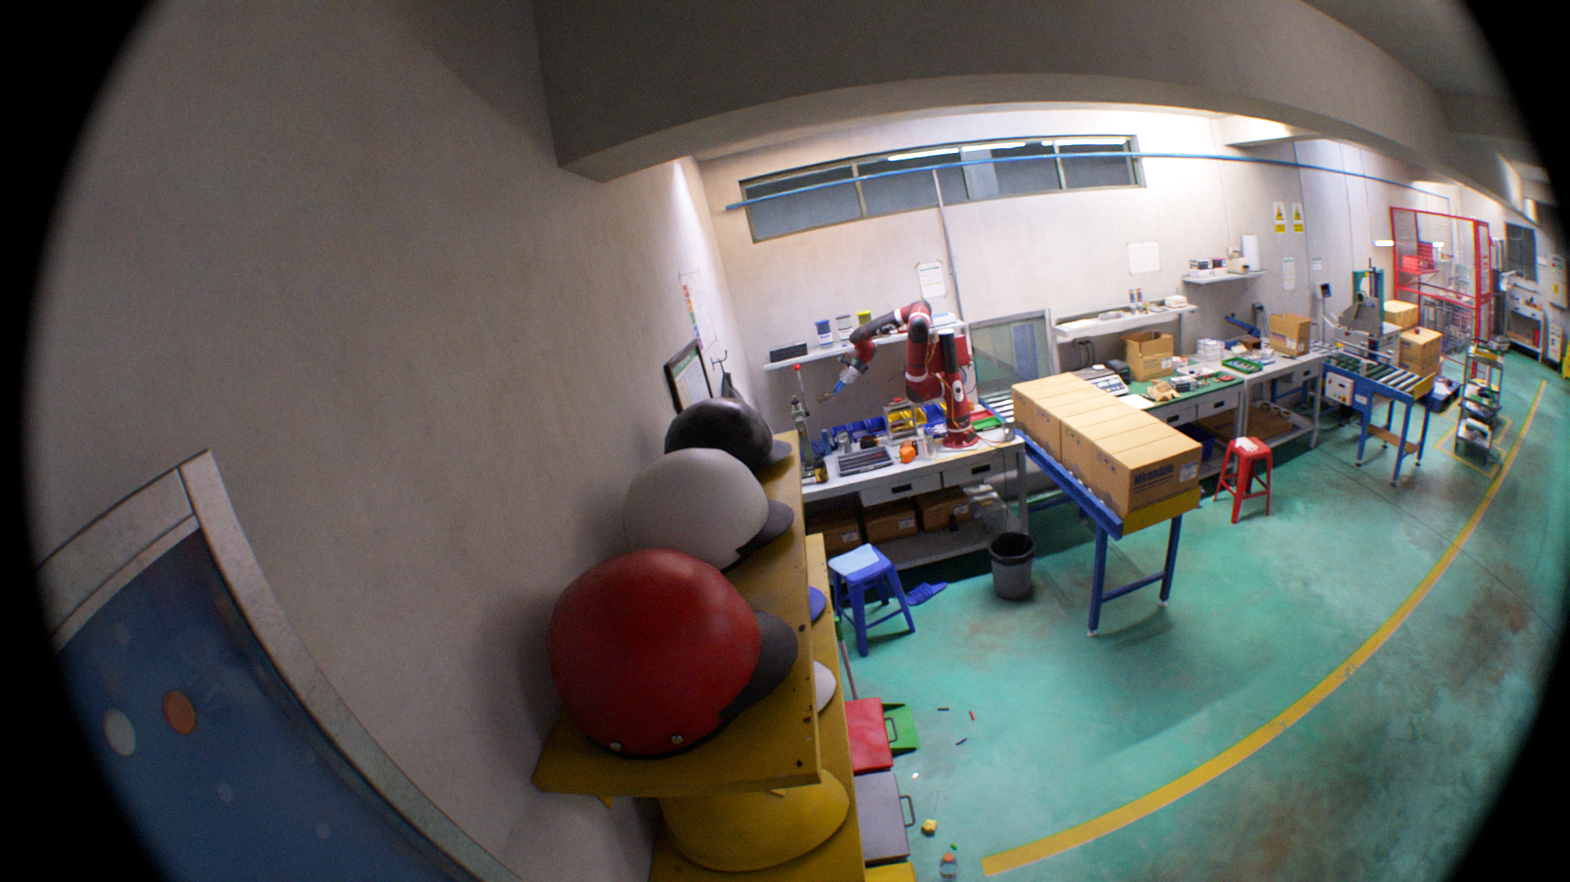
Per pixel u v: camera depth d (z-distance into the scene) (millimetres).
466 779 315
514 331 610
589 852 430
